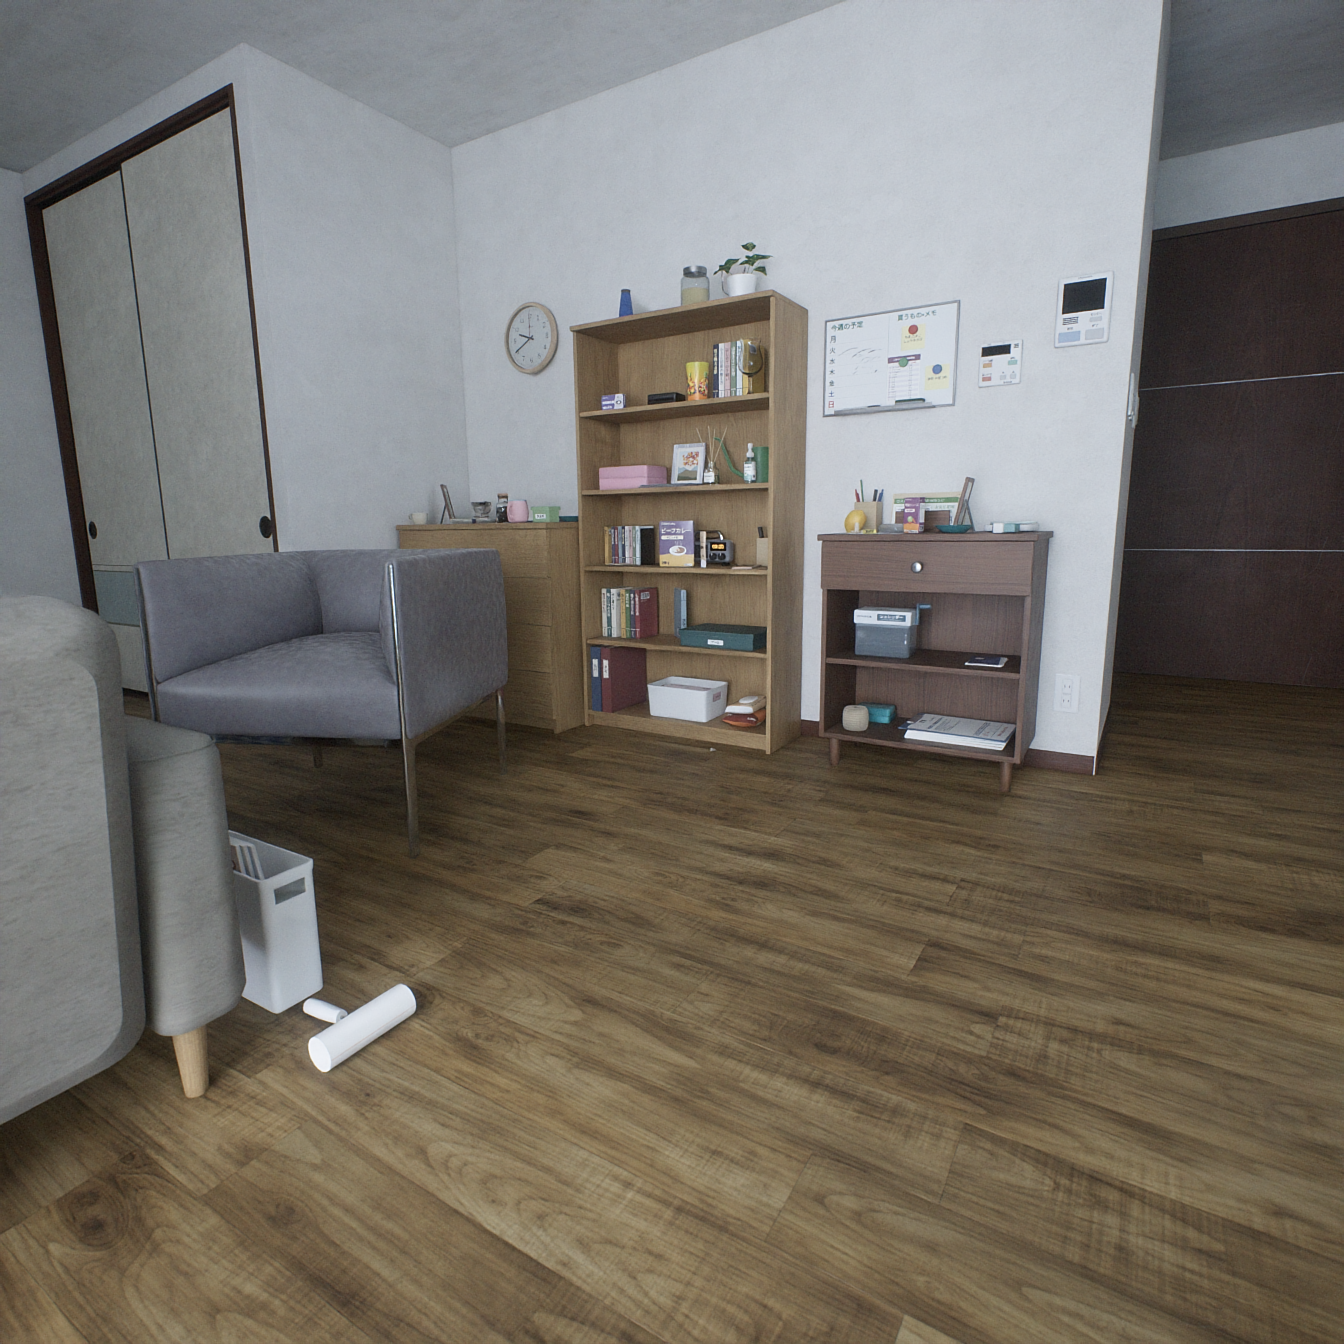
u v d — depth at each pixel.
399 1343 0.782
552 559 2.915
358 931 1.575
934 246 2.452
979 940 1.508
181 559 2.015
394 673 1.838
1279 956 1.440
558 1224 0.912
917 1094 1.109
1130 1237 0.886
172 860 1.014
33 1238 0.904
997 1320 0.797
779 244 2.708
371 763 2.684
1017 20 2.245
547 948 1.502
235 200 2.812
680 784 2.422
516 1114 1.083
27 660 0.807
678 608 3.030
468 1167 0.995
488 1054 1.205
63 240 3.548
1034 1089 1.116
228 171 2.807
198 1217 0.928
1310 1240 0.880
